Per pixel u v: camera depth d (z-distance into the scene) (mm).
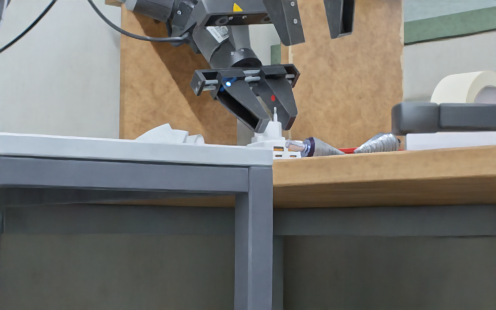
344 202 1748
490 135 1134
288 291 2224
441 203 1773
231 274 2195
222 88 1426
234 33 1452
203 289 2147
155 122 1967
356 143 1717
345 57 1711
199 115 2033
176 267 2107
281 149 1361
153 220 1969
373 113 1746
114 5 1983
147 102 1958
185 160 921
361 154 1128
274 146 1359
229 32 1457
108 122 2022
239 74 1428
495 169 1006
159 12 1505
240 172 951
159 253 2083
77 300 1961
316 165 1172
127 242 2036
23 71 1913
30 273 1902
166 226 1988
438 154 1054
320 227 2066
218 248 2176
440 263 1949
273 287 2155
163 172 910
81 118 1985
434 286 1956
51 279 1929
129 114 1931
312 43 1666
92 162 876
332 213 2046
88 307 1975
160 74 1979
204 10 1408
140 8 1505
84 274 1973
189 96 2020
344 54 1710
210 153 935
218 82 1422
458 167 1037
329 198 1570
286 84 1459
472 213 1815
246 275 953
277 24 1378
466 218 1824
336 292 2128
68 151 864
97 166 878
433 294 1957
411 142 1147
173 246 2105
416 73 2011
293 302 2212
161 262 2085
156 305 2072
